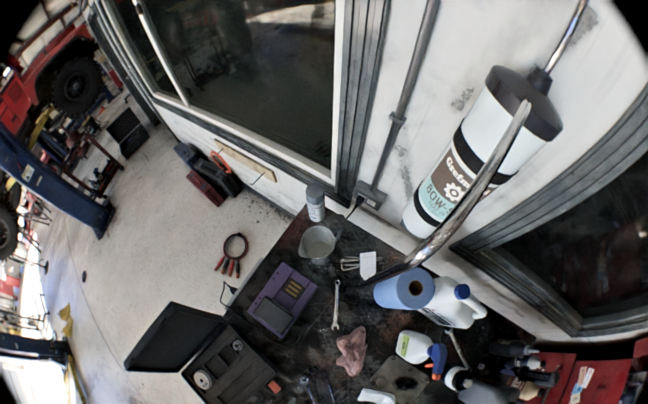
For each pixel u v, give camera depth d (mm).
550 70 109
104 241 1686
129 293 1480
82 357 1045
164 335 445
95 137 2573
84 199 1370
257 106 2403
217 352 609
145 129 2314
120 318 1363
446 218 122
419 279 494
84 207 1389
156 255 1650
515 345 486
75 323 1212
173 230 1753
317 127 2219
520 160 202
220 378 569
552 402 361
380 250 794
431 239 125
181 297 1510
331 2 2560
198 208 1843
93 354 1114
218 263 1611
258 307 621
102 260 1592
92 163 2247
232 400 536
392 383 588
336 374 617
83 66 896
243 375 591
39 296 1076
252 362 602
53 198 926
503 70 162
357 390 590
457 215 118
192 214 1819
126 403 965
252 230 1757
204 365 585
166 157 2130
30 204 1516
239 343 626
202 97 2591
